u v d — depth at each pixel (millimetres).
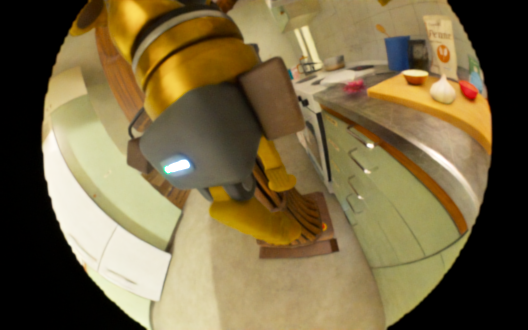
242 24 1613
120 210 585
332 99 338
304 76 1076
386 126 156
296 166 1369
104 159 598
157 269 536
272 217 70
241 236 883
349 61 773
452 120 62
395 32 293
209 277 587
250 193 51
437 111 90
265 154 123
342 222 669
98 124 584
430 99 109
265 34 1727
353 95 304
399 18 221
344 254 489
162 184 1358
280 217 79
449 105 70
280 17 844
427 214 83
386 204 215
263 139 114
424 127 104
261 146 119
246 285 506
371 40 469
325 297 310
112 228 396
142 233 680
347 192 513
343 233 604
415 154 103
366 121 208
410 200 131
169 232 976
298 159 1453
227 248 810
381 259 220
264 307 345
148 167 66
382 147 199
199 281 553
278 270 559
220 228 1020
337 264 457
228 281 548
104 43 80
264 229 55
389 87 212
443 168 55
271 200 375
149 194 983
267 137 58
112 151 709
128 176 818
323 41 950
